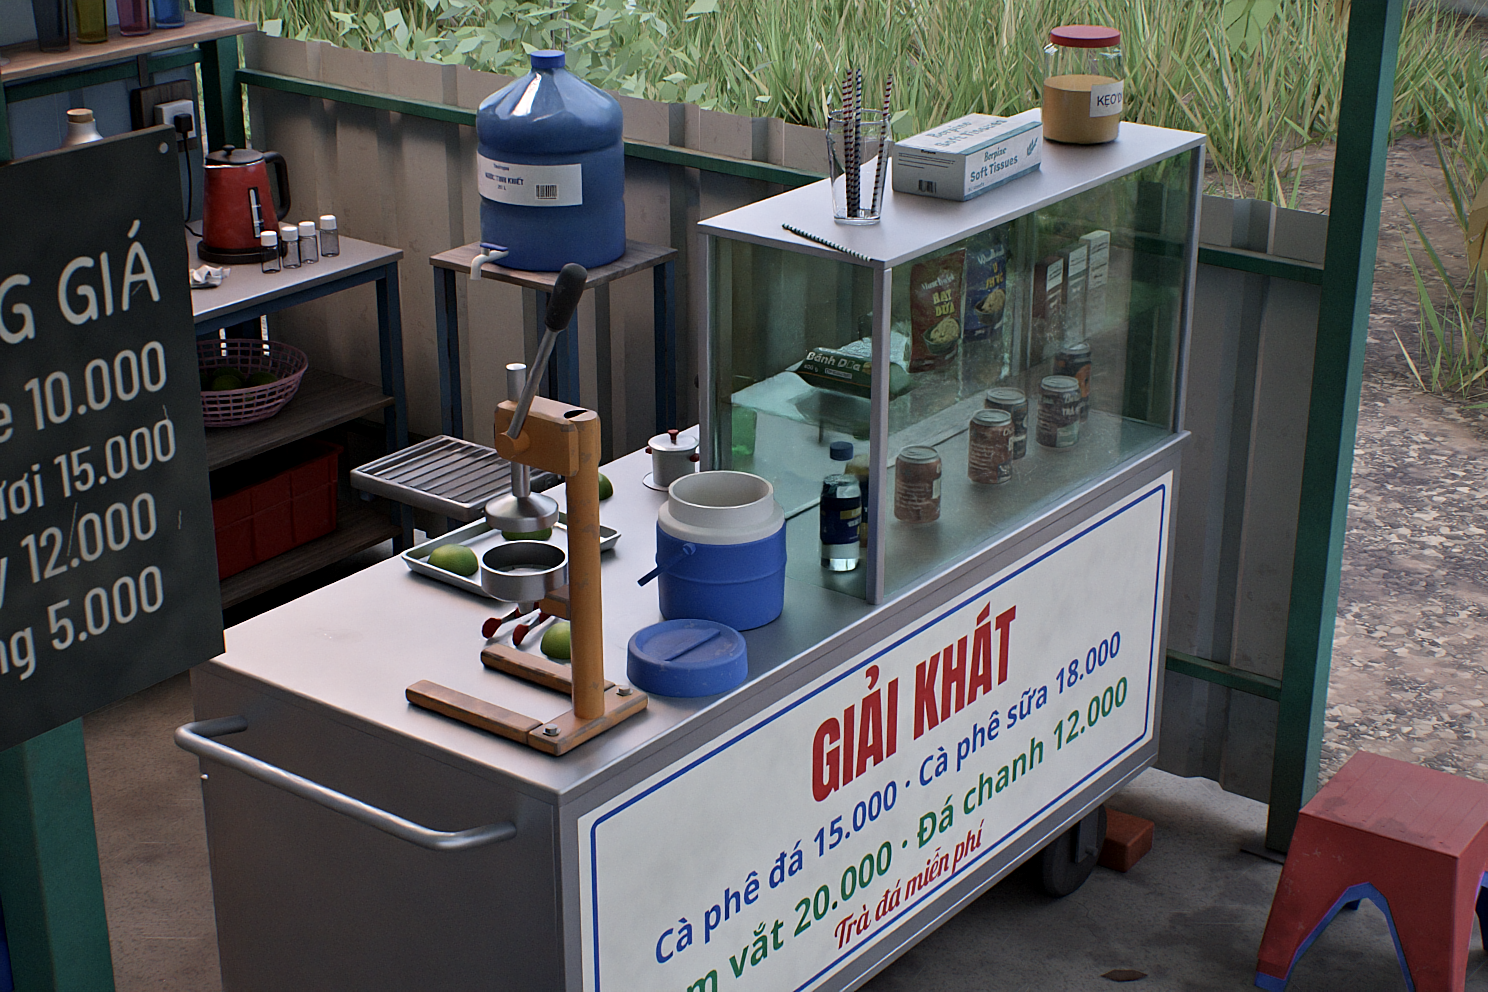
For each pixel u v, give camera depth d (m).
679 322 4.868
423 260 5.235
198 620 2.042
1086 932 4.079
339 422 5.125
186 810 4.464
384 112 5.177
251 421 5.083
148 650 2.006
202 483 2.007
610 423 5.086
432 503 4.463
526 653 3.129
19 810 1.978
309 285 4.932
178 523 1.997
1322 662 4.160
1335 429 3.972
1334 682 4.955
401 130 5.176
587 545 2.865
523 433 2.833
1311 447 4.009
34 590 1.896
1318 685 4.172
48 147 5.104
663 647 3.118
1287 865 3.842
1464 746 4.698
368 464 4.606
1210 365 4.158
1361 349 3.946
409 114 5.072
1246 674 4.300
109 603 1.960
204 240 5.048
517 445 2.821
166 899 4.178
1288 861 3.840
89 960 2.060
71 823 2.005
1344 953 4.020
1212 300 4.115
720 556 3.186
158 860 4.299
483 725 2.971
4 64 4.737
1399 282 7.520
